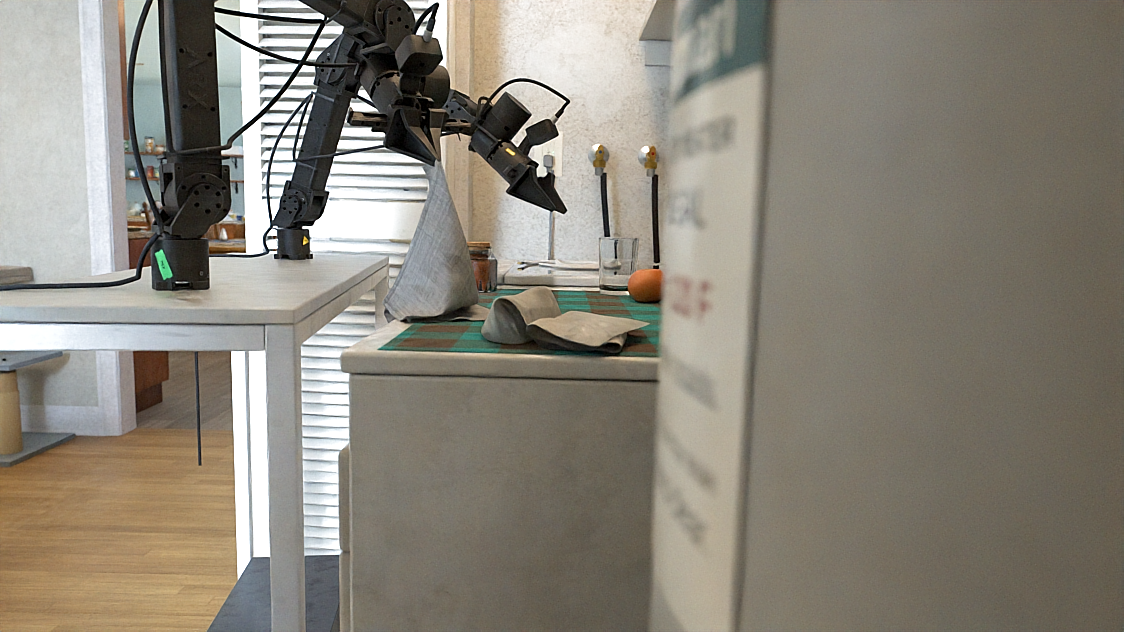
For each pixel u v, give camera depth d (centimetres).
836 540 17.5
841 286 17.1
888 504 16.2
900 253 15.7
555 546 75.3
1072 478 13.2
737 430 20.9
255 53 189.5
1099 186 12.6
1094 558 12.9
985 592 14.5
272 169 192.9
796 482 18.6
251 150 192.6
